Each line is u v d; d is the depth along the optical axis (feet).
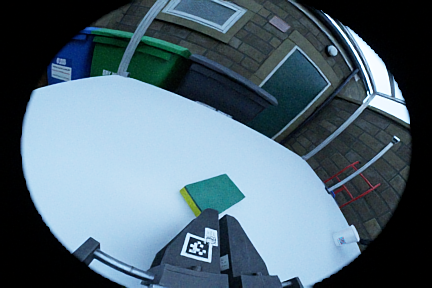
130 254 0.180
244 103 2.279
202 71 1.710
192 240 0.180
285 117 5.321
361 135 2.775
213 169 0.716
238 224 0.307
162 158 0.581
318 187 1.599
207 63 1.585
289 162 1.719
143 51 1.218
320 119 4.838
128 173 0.412
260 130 5.871
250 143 1.433
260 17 2.031
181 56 1.521
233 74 1.781
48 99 0.307
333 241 0.576
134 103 0.846
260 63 3.495
